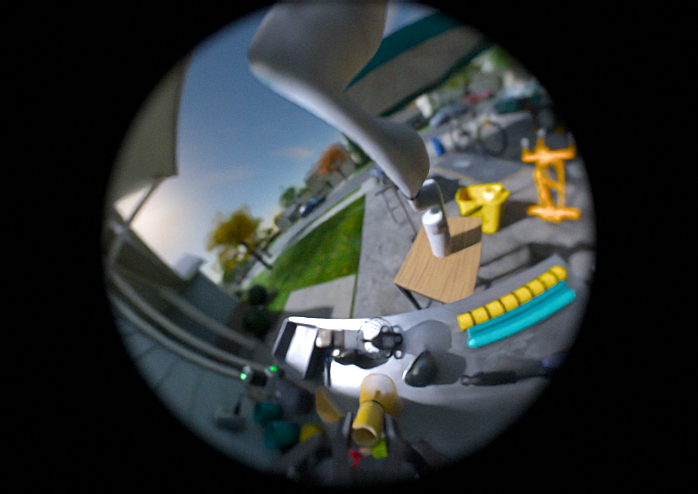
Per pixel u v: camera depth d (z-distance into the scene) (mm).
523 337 86
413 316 314
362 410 69
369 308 1331
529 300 104
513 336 103
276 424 140
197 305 1909
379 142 119
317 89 55
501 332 120
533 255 436
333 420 156
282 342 535
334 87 56
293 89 54
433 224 359
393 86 1544
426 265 472
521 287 131
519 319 105
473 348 152
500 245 723
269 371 376
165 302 1054
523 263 487
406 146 129
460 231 446
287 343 540
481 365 116
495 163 1221
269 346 1716
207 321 1355
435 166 2701
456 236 448
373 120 96
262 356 1484
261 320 2257
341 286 1935
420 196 318
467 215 981
